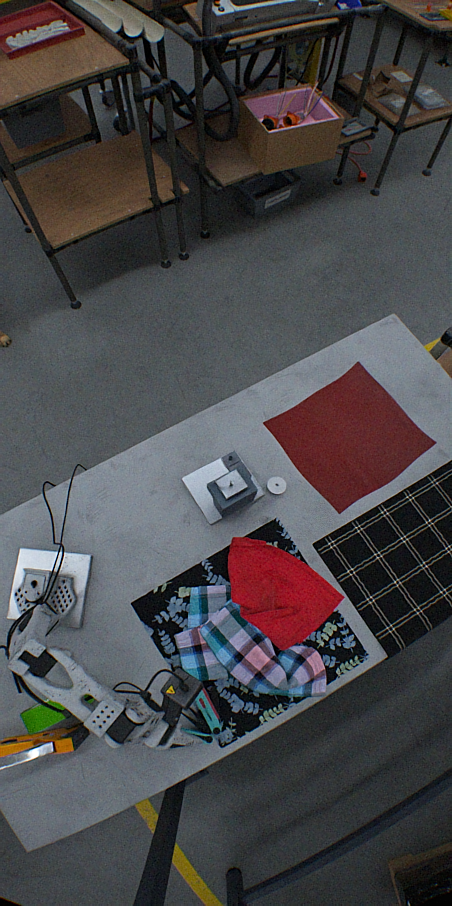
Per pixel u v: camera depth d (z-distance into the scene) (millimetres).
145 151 1482
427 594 806
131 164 1780
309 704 750
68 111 1915
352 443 904
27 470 1767
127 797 700
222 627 780
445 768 1404
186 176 2285
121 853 1323
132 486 879
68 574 810
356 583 815
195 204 2217
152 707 580
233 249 2118
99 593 814
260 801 1384
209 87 2558
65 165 1787
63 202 1713
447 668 1517
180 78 2596
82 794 701
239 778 1410
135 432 1817
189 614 796
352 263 2089
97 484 881
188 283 2054
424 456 895
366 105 1926
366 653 776
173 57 2685
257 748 1442
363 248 2120
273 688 730
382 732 1452
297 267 2081
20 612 771
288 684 717
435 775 1398
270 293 2034
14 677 760
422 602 800
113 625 796
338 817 1361
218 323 1983
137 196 1717
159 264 2092
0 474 1763
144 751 726
